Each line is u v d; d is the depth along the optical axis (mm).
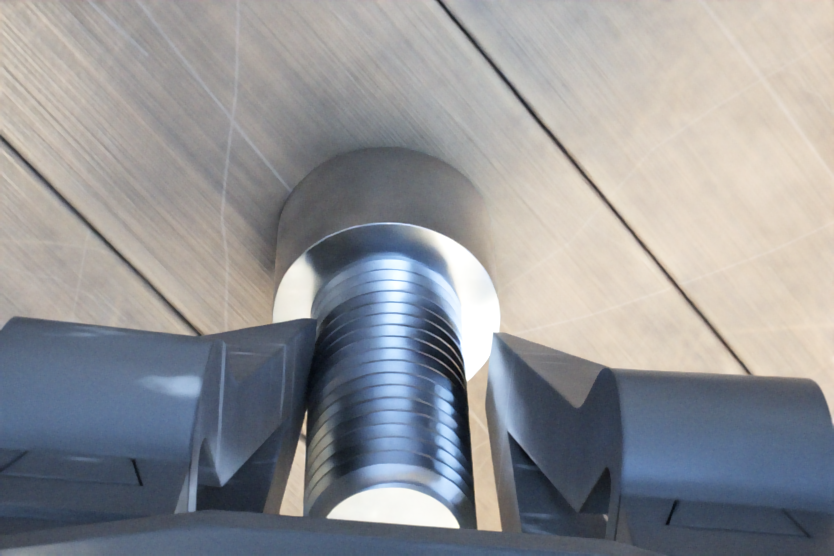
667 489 178
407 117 273
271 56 268
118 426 178
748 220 283
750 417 181
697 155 278
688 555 167
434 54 268
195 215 281
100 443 178
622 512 176
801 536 173
